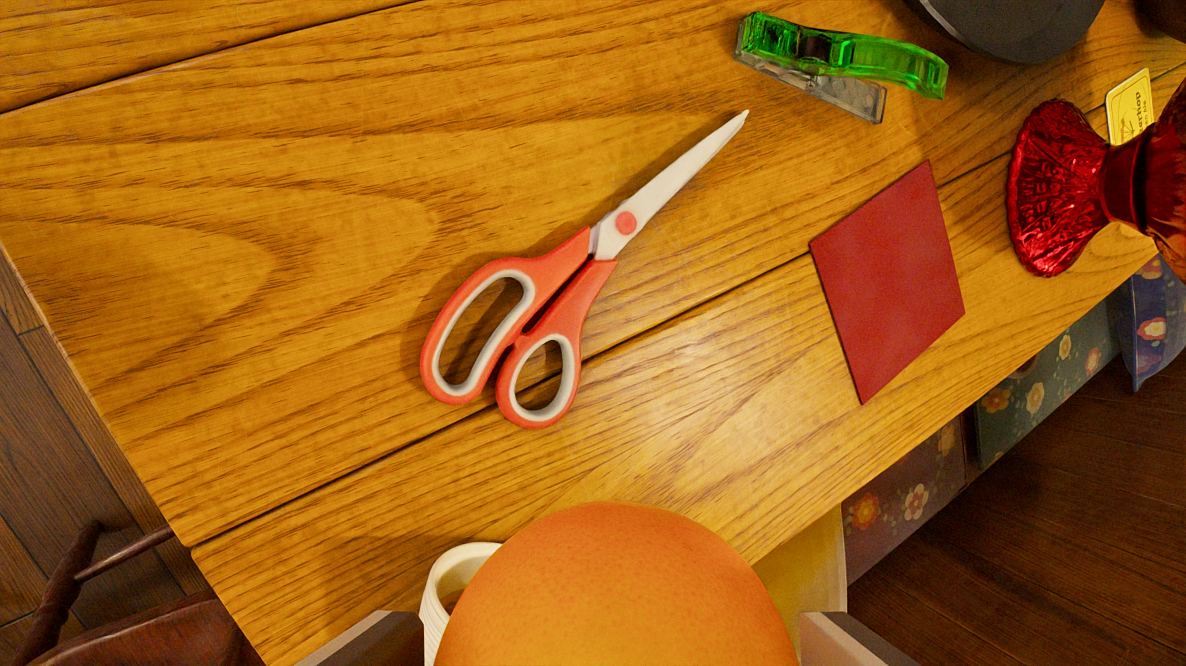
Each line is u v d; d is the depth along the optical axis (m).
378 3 0.193
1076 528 0.732
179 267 0.181
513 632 0.066
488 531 0.238
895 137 0.301
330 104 0.191
